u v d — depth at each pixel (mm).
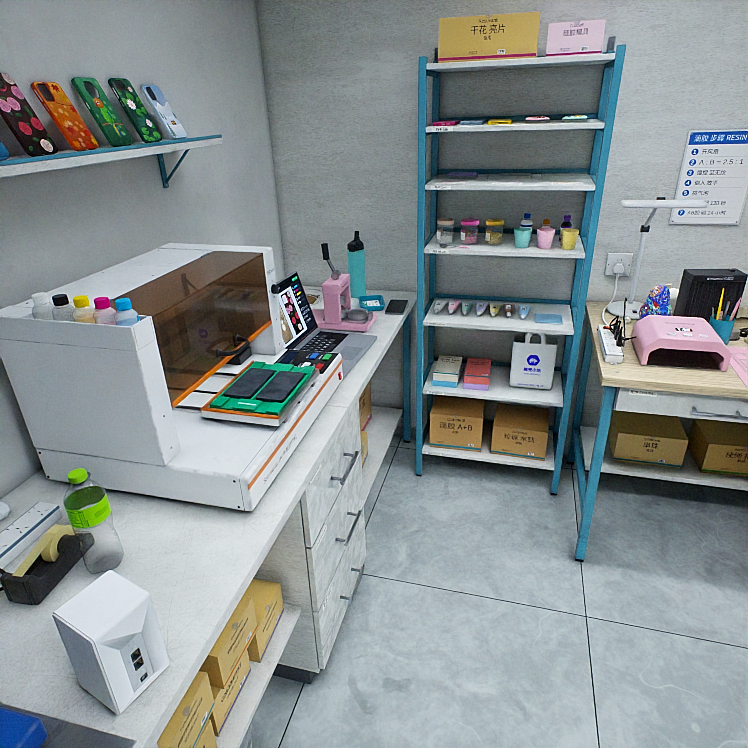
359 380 1635
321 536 1406
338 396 1550
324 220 2345
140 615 749
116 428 1093
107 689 734
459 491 2341
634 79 1853
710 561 1962
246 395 1272
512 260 2215
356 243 2216
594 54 1607
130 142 1366
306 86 2128
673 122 1877
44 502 1126
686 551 2006
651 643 1679
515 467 2480
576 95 1914
